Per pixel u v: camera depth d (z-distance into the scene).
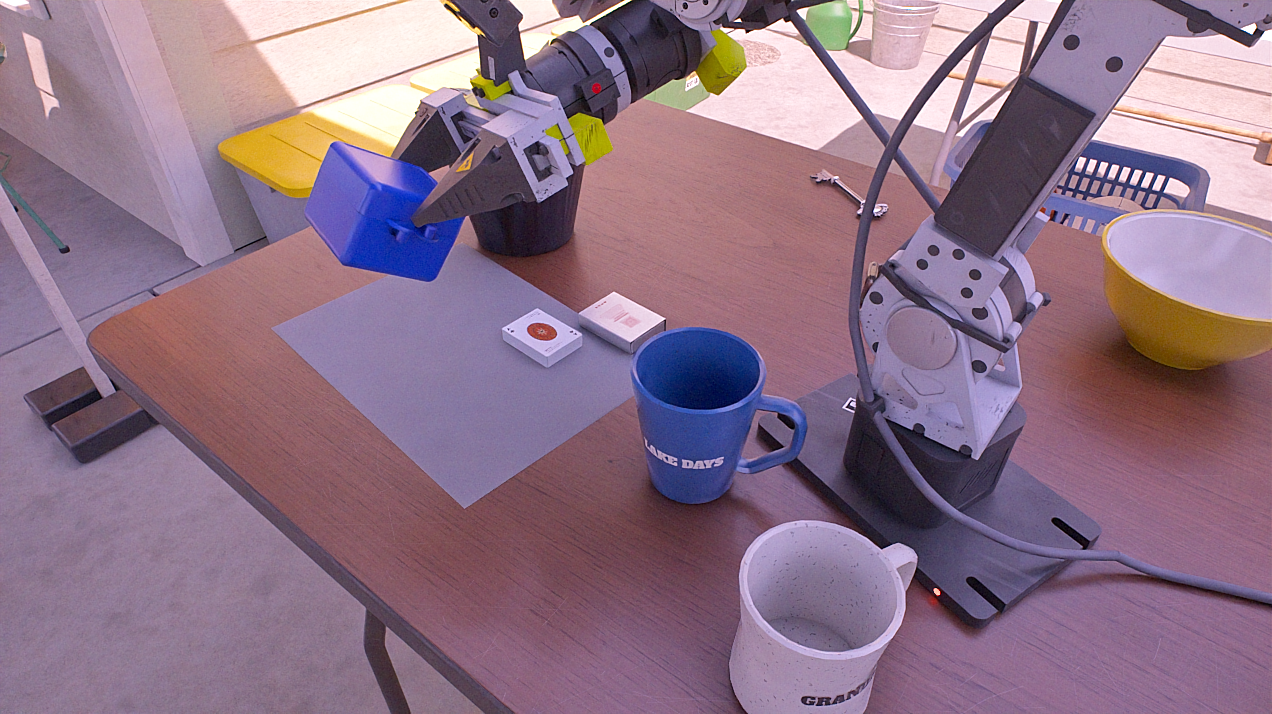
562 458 0.584
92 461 1.597
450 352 0.681
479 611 0.485
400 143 0.534
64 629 1.302
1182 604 0.486
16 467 1.585
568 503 0.551
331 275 0.775
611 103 0.499
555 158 0.417
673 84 2.836
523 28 2.736
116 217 2.379
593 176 0.939
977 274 0.415
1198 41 1.411
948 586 0.485
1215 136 2.818
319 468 0.577
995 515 0.528
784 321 0.715
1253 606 0.485
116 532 1.458
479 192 0.435
